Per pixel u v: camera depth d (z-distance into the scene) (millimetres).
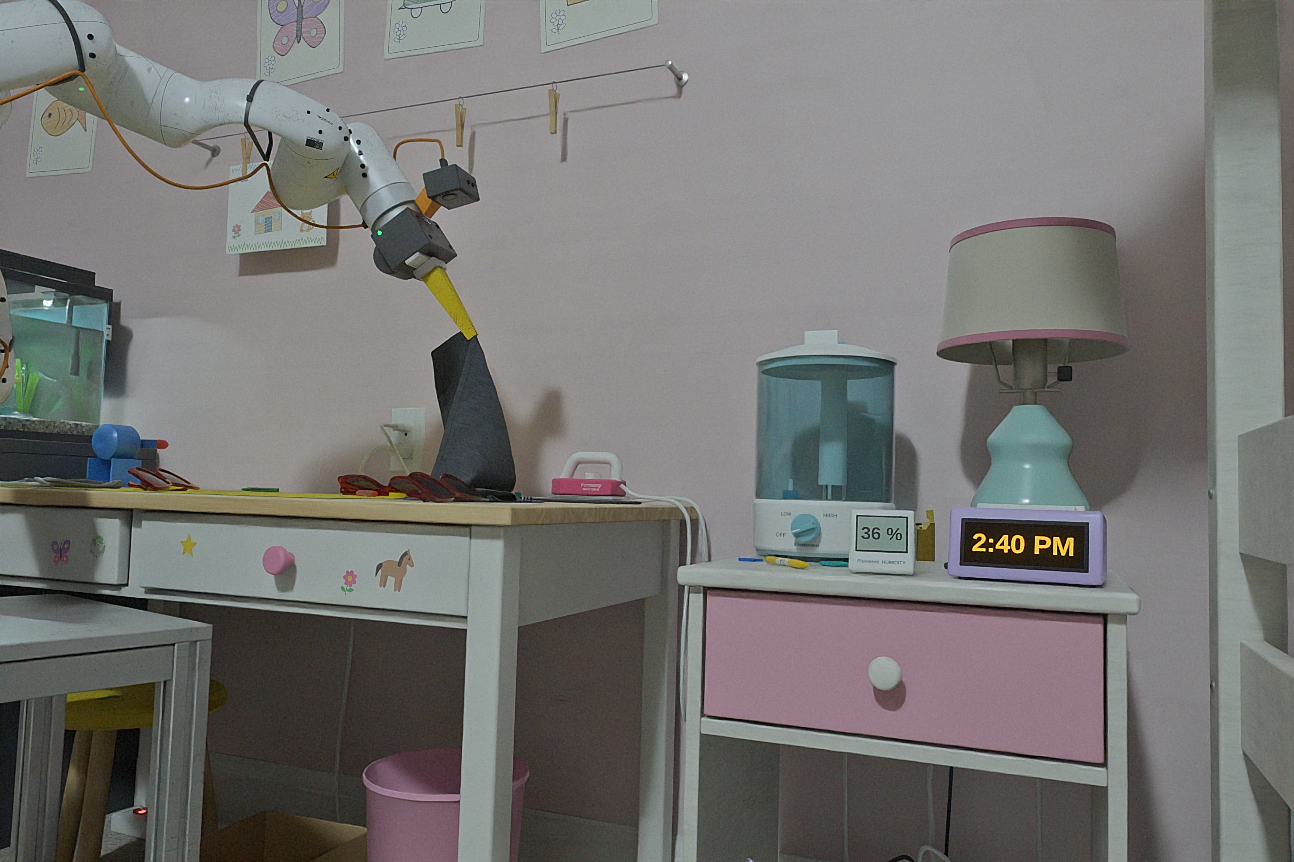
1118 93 1260
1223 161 811
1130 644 1210
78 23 980
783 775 1370
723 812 1072
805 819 1353
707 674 999
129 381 1949
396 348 1691
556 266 1576
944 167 1342
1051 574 891
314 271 1778
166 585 1130
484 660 955
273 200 1758
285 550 1039
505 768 963
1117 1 1269
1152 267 1230
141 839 1672
